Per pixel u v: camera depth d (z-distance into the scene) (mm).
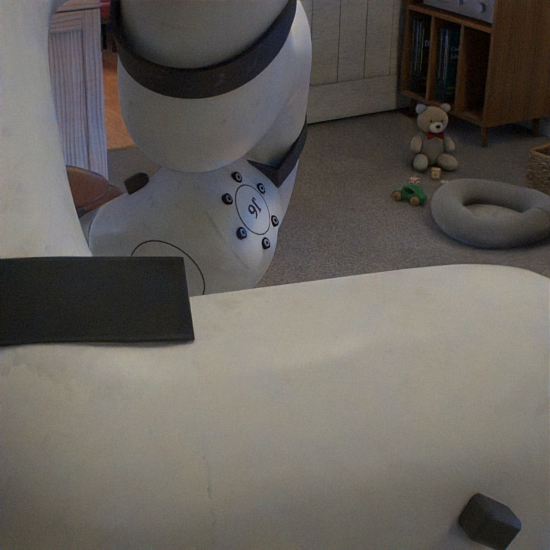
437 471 213
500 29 3828
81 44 2546
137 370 205
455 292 235
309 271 2993
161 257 219
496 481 219
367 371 215
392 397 213
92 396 199
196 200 499
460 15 4044
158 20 426
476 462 216
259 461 202
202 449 200
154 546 196
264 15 431
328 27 4133
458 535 220
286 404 207
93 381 201
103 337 206
